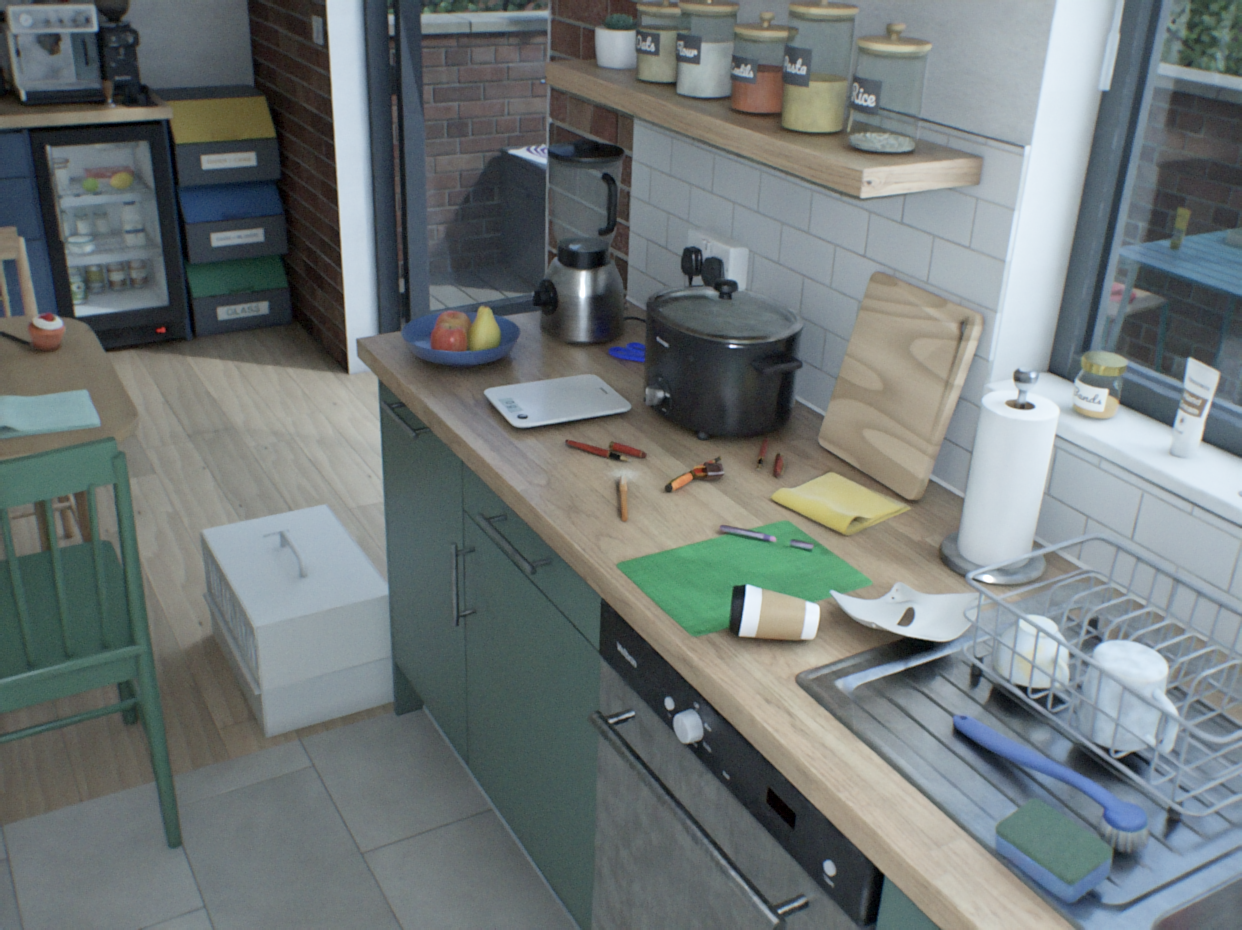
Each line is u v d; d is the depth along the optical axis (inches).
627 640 69.44
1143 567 67.19
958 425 77.28
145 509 147.13
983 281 73.26
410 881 96.40
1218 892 48.94
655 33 87.16
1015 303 73.24
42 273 177.91
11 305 177.53
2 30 177.04
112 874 95.87
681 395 83.58
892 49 67.88
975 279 73.78
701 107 81.47
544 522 73.80
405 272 181.72
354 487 154.10
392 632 110.60
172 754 108.52
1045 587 68.67
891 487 78.16
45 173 173.99
